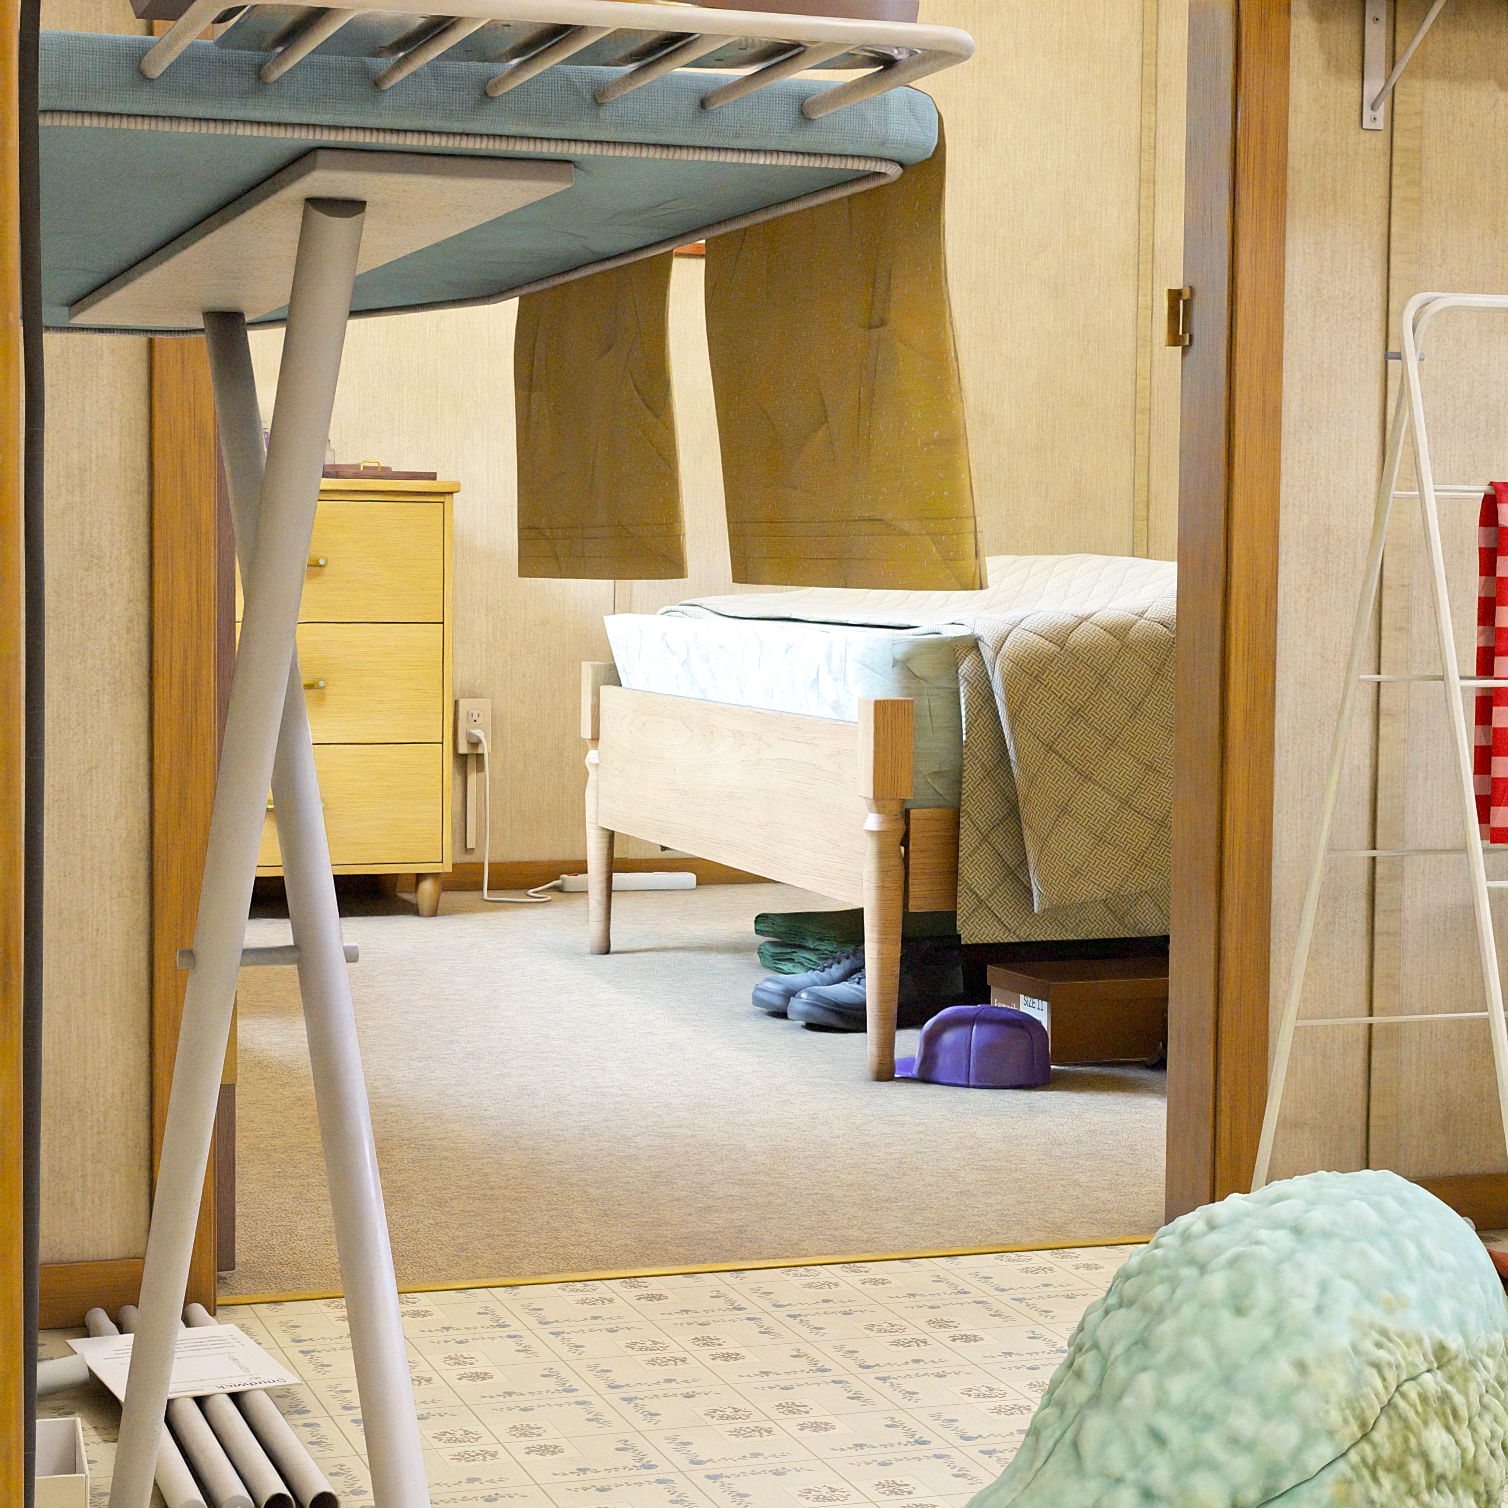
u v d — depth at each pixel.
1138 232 6.905
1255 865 3.148
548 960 5.380
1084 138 6.848
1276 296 3.116
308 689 5.881
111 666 2.775
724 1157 3.623
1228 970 3.146
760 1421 2.514
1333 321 3.152
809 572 1.309
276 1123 3.810
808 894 6.490
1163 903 4.224
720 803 4.787
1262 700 3.139
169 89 1.052
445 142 1.097
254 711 1.396
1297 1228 1.951
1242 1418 1.876
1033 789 4.113
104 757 2.778
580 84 1.098
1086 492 6.903
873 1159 3.620
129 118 1.060
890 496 1.209
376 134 1.088
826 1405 2.564
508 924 5.902
